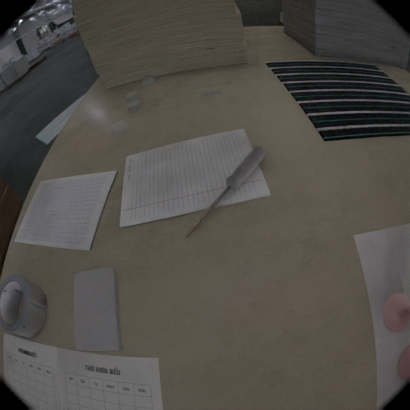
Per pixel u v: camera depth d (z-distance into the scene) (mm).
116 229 375
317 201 341
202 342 259
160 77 691
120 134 527
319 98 489
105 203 410
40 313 288
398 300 220
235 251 321
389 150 373
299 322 251
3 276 358
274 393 205
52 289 328
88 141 548
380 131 400
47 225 405
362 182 344
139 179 425
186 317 280
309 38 644
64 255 363
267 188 366
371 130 405
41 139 2266
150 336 271
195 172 410
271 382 215
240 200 363
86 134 572
